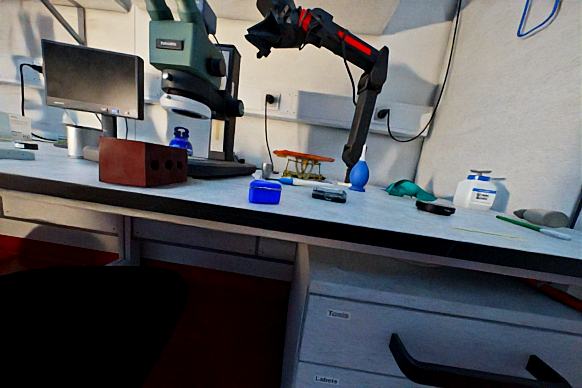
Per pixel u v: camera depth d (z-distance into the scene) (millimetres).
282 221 168
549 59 428
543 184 407
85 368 246
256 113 810
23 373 232
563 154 382
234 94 529
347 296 226
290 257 905
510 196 467
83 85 558
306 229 168
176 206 172
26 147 388
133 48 867
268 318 866
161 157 208
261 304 945
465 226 226
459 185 472
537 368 223
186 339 718
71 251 1059
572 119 376
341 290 226
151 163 206
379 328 233
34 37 887
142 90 585
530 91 456
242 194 230
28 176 177
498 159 509
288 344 446
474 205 434
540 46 449
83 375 239
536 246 178
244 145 907
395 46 800
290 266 994
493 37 576
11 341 264
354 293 225
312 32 510
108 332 296
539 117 431
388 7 656
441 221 236
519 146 463
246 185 312
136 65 557
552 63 422
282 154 487
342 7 682
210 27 393
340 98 779
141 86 579
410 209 301
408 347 236
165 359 640
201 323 793
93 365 251
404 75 816
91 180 192
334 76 834
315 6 694
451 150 677
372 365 242
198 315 830
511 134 485
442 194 690
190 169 286
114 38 865
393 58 808
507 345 229
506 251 160
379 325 232
